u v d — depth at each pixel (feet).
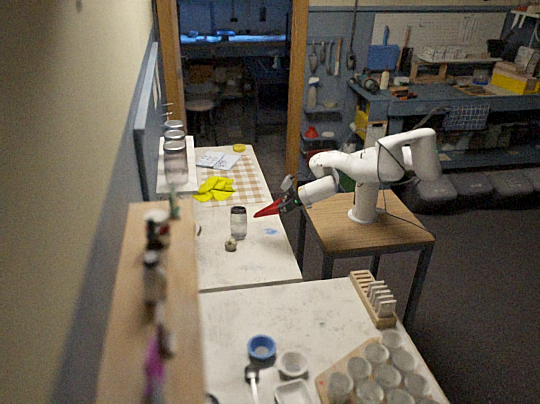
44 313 1.297
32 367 1.176
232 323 4.311
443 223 11.357
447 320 8.383
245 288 4.991
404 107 9.774
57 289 1.431
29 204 1.248
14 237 1.127
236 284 4.808
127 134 3.338
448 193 11.382
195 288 2.352
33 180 1.294
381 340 3.933
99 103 2.363
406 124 11.481
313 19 10.295
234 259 5.191
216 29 19.286
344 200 6.363
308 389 3.600
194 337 2.058
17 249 1.140
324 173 5.039
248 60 16.752
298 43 10.475
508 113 12.675
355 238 5.533
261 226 5.814
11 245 1.105
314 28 10.409
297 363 3.893
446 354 7.677
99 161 2.243
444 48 10.646
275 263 5.139
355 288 4.756
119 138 2.942
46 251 1.356
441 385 7.129
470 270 9.706
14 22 1.244
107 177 2.420
